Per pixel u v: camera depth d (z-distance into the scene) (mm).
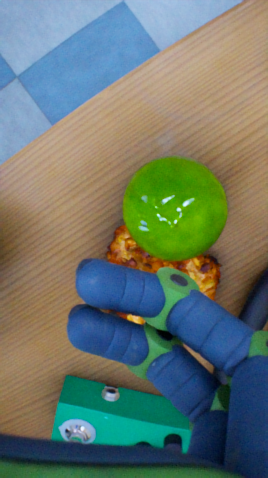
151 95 277
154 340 153
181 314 149
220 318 147
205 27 261
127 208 253
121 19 1049
